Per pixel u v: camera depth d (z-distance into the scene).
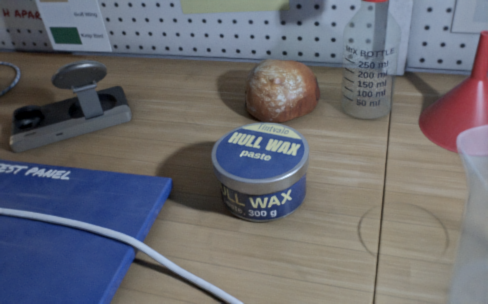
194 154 0.536
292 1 0.638
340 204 0.449
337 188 0.468
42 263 0.397
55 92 0.694
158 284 0.393
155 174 0.513
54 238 0.421
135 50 0.770
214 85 0.663
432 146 0.506
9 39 0.835
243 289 0.381
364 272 0.383
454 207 0.431
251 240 0.423
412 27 0.613
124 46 0.771
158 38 0.742
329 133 0.544
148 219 0.431
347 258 0.396
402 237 0.408
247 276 0.391
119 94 0.638
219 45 0.718
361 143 0.523
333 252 0.403
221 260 0.408
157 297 0.382
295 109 0.558
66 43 0.717
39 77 0.742
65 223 0.428
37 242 0.418
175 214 0.460
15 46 0.842
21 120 0.614
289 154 0.428
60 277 0.383
